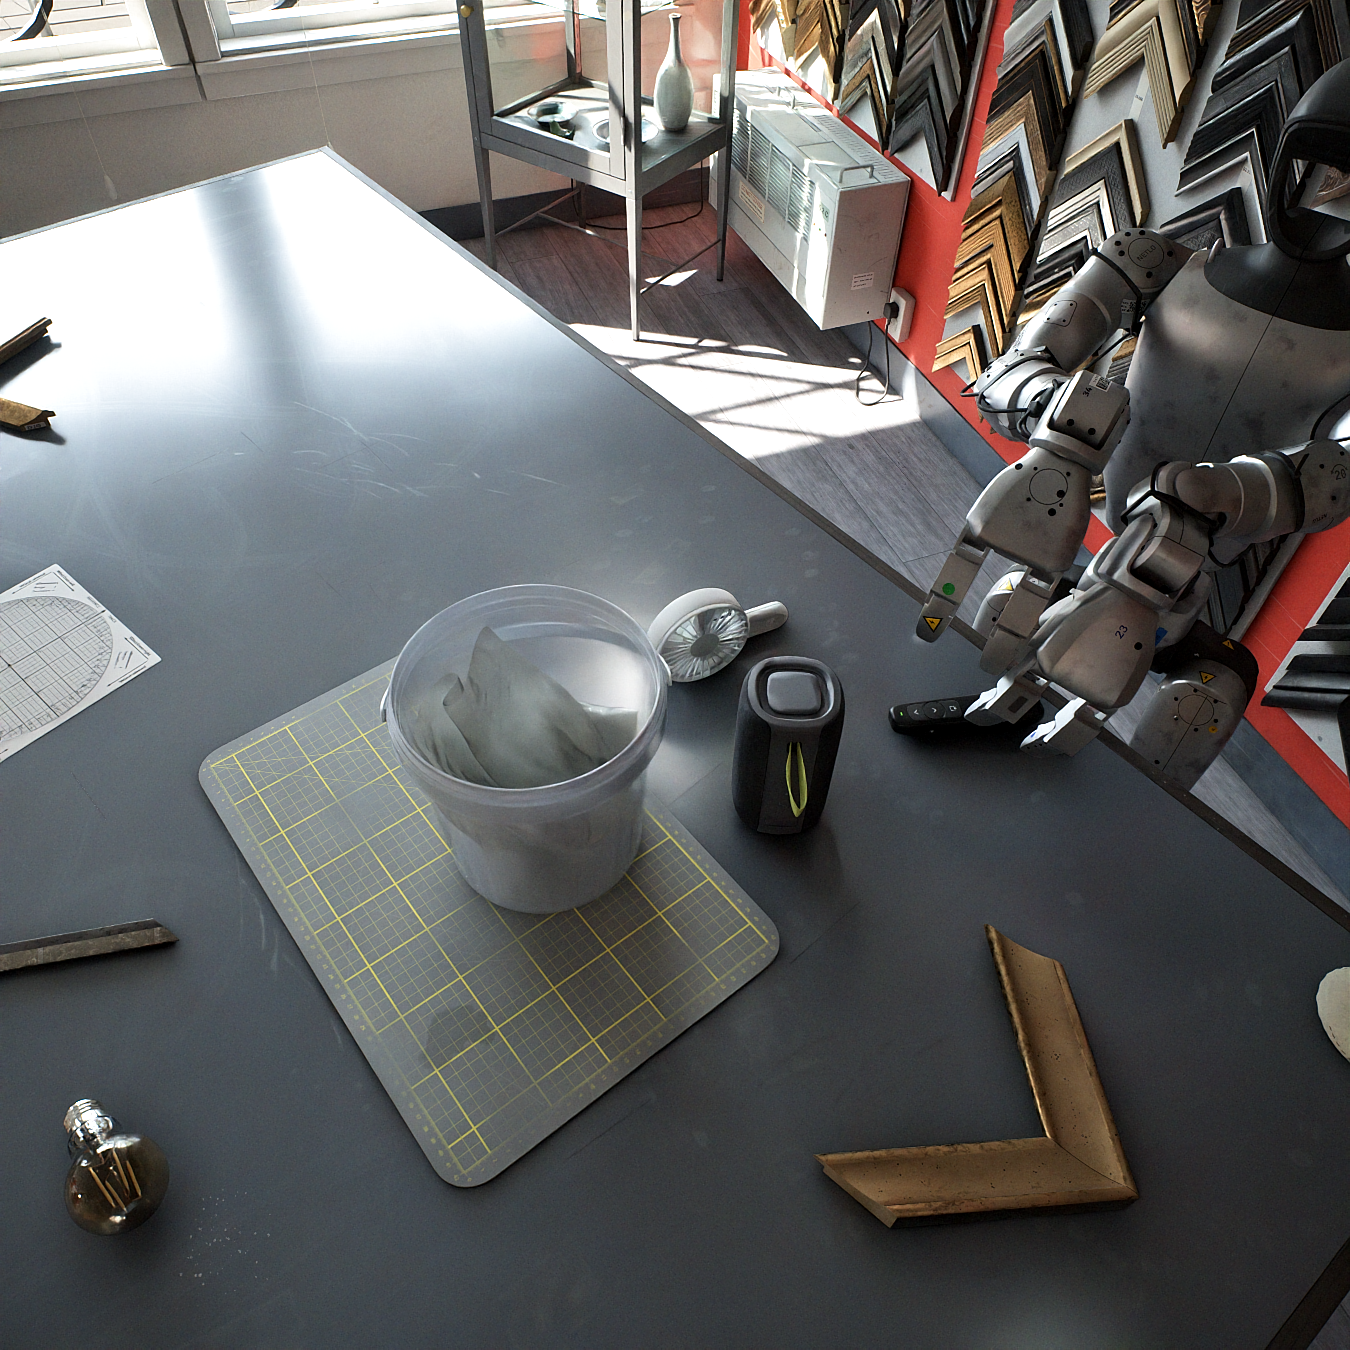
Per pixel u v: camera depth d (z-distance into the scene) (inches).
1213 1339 25.09
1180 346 38.58
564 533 43.88
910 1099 28.82
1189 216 67.11
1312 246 34.70
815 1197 27.15
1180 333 38.44
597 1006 30.35
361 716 37.23
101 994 30.48
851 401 108.32
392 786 35.29
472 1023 29.97
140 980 30.79
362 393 50.30
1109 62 69.71
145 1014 30.11
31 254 58.94
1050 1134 27.51
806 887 33.11
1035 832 34.54
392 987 30.64
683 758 36.35
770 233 110.23
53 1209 26.67
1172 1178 27.51
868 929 32.18
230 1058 29.32
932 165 91.26
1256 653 73.26
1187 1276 25.99
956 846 34.15
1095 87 71.47
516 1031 29.83
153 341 53.13
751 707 30.26
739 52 122.65
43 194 109.80
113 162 110.07
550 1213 26.82
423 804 34.83
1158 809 35.18
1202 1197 27.21
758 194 110.43
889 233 99.94
